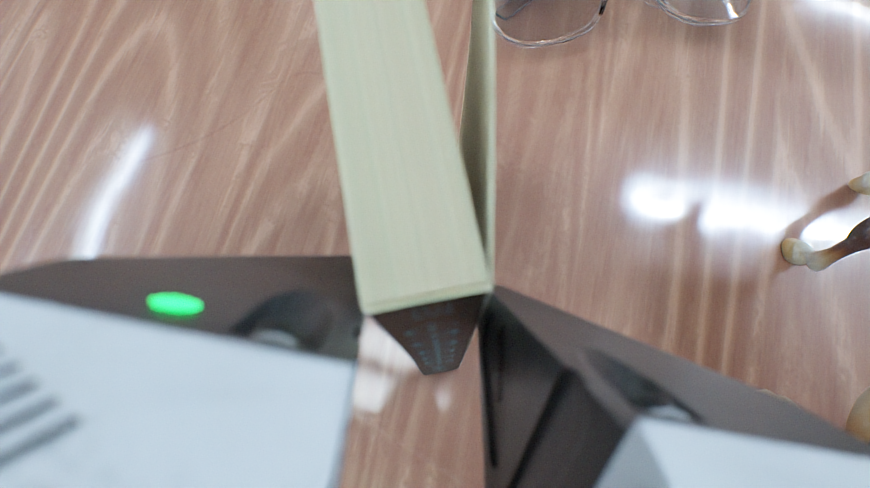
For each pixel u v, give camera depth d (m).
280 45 0.260
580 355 0.061
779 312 0.219
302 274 0.070
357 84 0.063
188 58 0.259
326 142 0.244
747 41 0.259
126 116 0.250
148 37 0.263
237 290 0.054
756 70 0.254
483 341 0.094
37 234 0.233
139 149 0.245
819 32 0.260
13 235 0.233
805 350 0.215
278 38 0.262
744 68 0.254
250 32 0.263
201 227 0.233
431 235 0.057
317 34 0.262
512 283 0.224
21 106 0.252
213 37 0.262
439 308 0.061
